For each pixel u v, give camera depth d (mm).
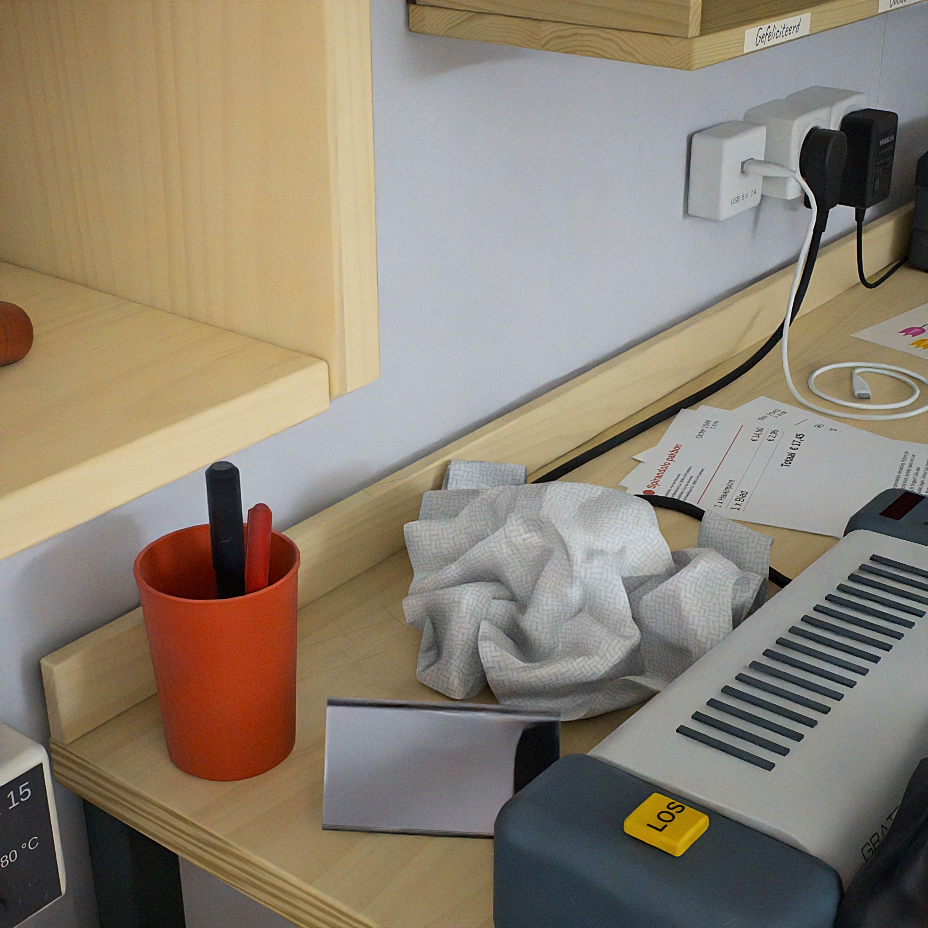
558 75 934
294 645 693
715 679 646
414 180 852
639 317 1093
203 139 438
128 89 451
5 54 482
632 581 755
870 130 1154
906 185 1424
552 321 1003
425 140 850
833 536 910
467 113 873
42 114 481
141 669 748
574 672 724
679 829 541
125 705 746
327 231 420
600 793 571
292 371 429
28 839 595
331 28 396
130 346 447
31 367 432
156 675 687
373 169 423
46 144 485
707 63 722
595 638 733
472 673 763
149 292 478
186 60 432
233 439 414
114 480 383
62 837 770
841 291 1309
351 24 401
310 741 725
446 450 916
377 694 761
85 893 794
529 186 941
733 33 734
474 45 862
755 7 792
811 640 672
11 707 720
